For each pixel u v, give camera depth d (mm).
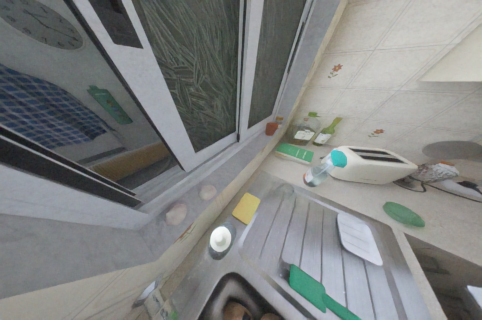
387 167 420
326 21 376
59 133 708
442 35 394
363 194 474
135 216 185
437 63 421
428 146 574
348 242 330
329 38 503
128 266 128
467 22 361
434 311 234
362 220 384
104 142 976
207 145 325
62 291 80
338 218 375
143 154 354
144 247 179
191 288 252
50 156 123
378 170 436
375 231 357
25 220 92
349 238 340
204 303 236
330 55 565
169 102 175
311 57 448
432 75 413
